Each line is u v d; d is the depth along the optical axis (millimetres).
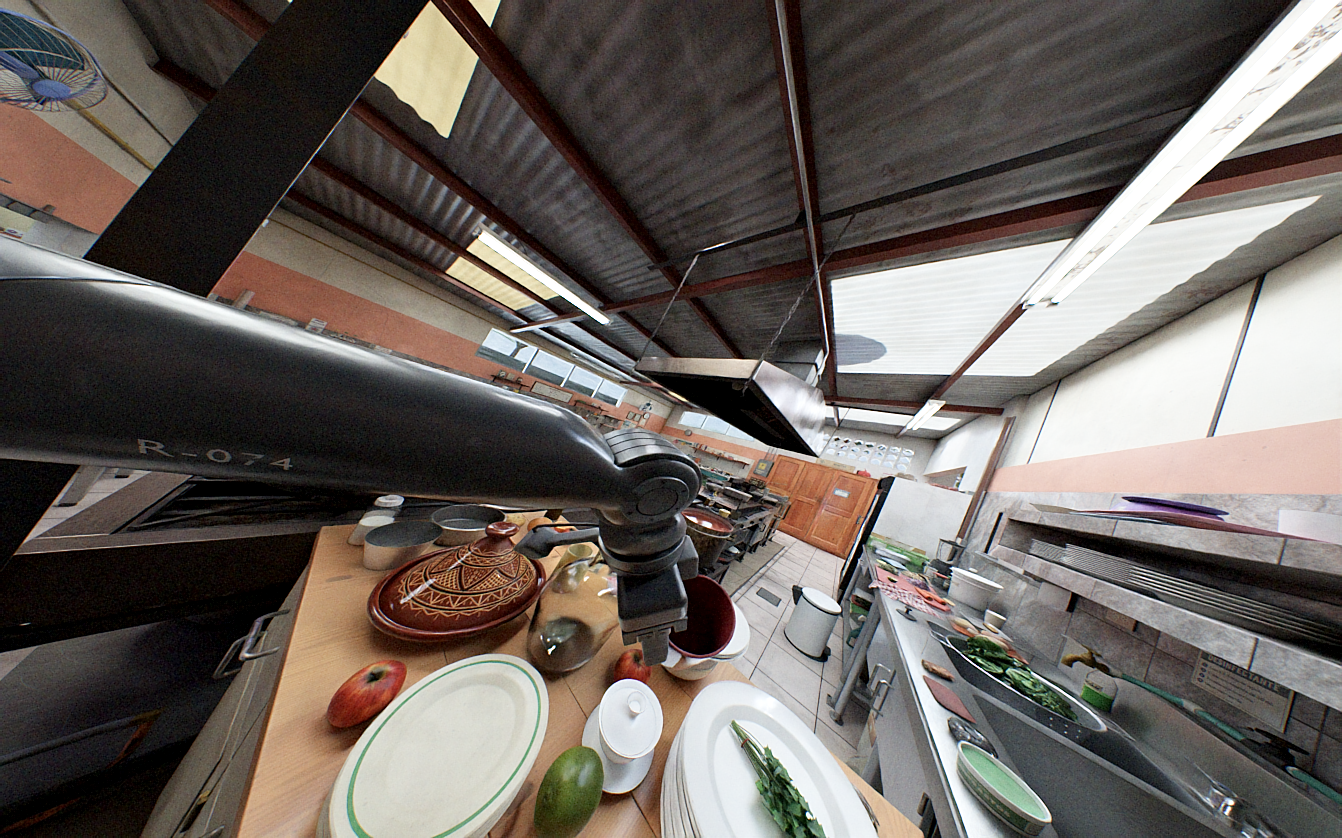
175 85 1458
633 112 1045
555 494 115
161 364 62
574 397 5551
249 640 444
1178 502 726
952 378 2255
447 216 2001
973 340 1844
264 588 623
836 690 1372
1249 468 788
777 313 2136
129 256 384
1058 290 1108
